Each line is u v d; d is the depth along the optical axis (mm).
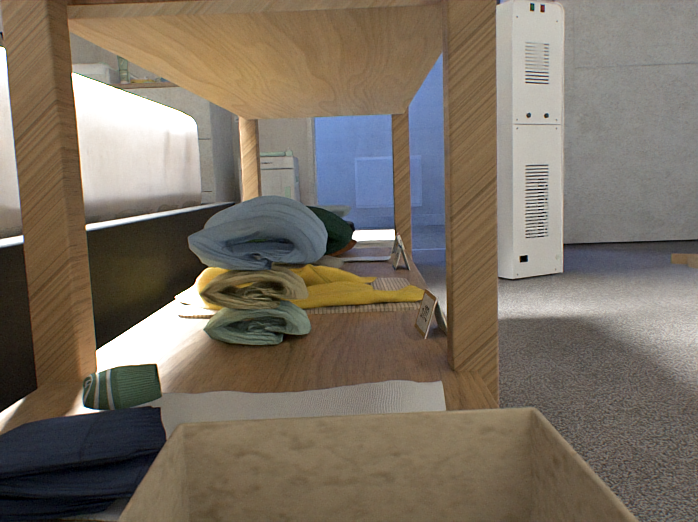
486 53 544
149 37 673
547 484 251
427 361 612
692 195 3635
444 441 268
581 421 1096
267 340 688
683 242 3636
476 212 561
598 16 3525
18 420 494
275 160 3318
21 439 386
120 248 913
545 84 2531
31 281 575
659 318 1825
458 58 545
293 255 676
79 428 393
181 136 1453
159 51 745
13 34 549
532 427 267
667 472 903
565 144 3605
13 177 752
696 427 1055
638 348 1528
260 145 3621
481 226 562
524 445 269
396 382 490
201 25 629
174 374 599
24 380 649
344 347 674
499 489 271
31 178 564
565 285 2402
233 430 264
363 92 1162
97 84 1033
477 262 566
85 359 597
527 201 2543
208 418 475
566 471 229
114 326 883
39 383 587
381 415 266
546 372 1370
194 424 264
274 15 601
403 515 271
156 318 854
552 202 2607
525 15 2452
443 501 271
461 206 561
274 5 586
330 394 499
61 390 564
